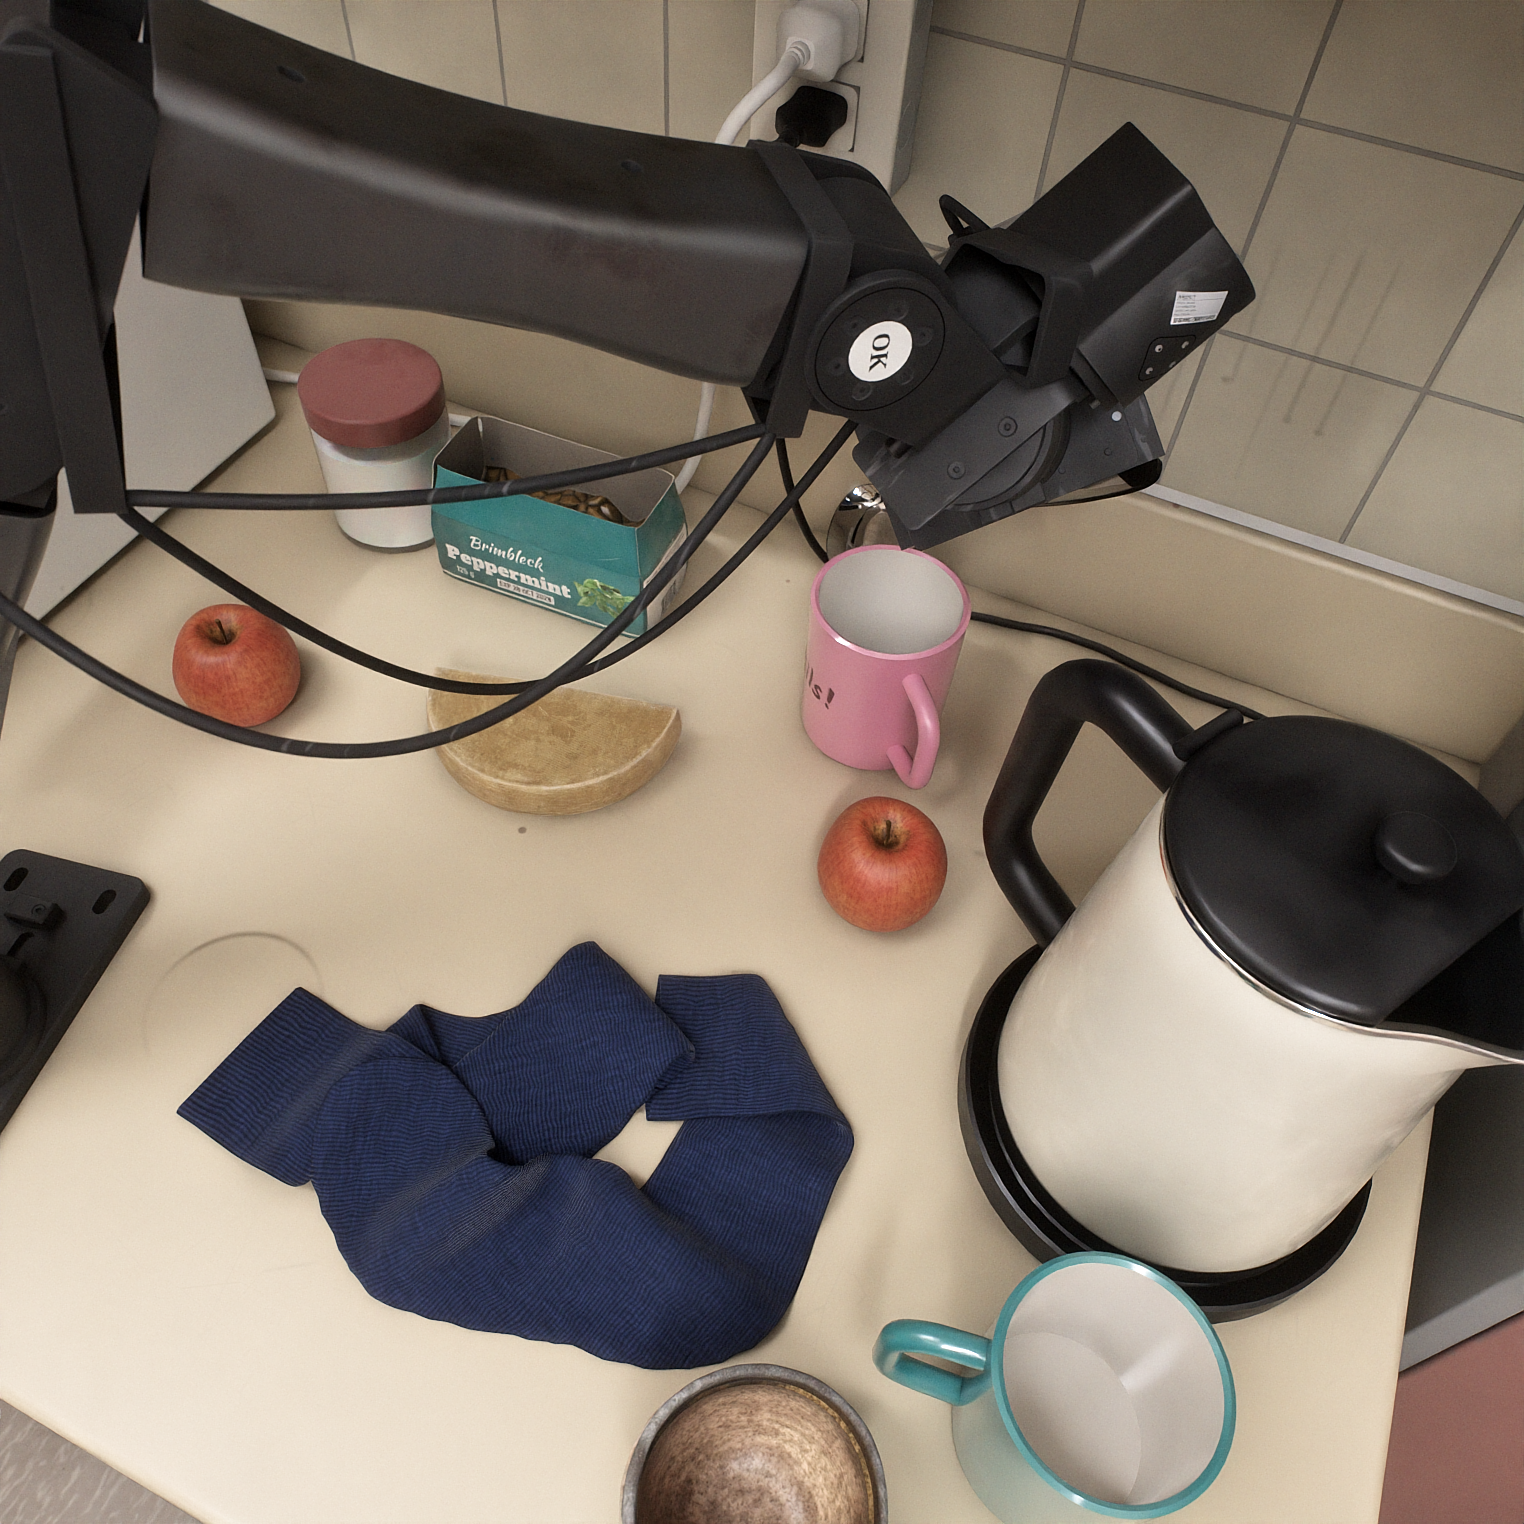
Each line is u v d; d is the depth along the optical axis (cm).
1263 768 41.7
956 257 43.6
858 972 61.3
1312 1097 40.1
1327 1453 49.5
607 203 33.1
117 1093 55.8
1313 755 42.1
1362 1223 55.1
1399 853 37.4
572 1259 51.5
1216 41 52.1
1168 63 53.5
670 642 73.9
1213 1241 48.0
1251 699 73.5
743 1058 57.0
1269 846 39.7
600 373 78.5
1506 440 58.7
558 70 66.0
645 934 62.0
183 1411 48.3
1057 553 73.3
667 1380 49.9
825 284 36.2
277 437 83.2
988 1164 53.6
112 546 73.4
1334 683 71.5
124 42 30.7
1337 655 70.0
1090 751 70.5
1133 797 68.7
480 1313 50.7
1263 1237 47.7
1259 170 54.9
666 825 66.0
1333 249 56.0
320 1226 52.7
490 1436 48.3
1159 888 40.9
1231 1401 41.5
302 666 71.3
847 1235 53.6
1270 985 37.9
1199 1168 44.7
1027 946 62.7
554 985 58.0
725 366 37.5
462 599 75.1
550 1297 51.0
